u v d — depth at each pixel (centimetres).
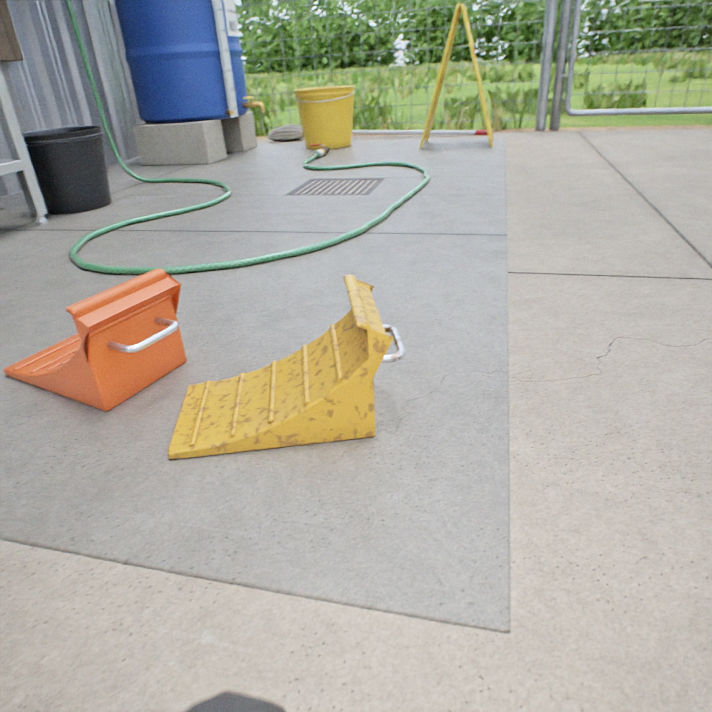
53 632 42.4
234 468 58.5
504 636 40.2
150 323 73.1
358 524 50.4
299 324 90.5
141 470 59.0
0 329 95.8
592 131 294.0
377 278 107.7
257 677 38.4
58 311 101.8
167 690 37.9
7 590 46.2
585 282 101.0
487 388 69.8
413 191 172.3
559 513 50.7
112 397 69.8
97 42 263.0
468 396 68.4
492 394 68.5
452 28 237.8
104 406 69.2
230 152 293.1
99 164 179.3
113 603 44.5
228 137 290.7
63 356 79.8
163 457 60.9
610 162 208.9
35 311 102.5
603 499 51.9
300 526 50.6
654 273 103.2
